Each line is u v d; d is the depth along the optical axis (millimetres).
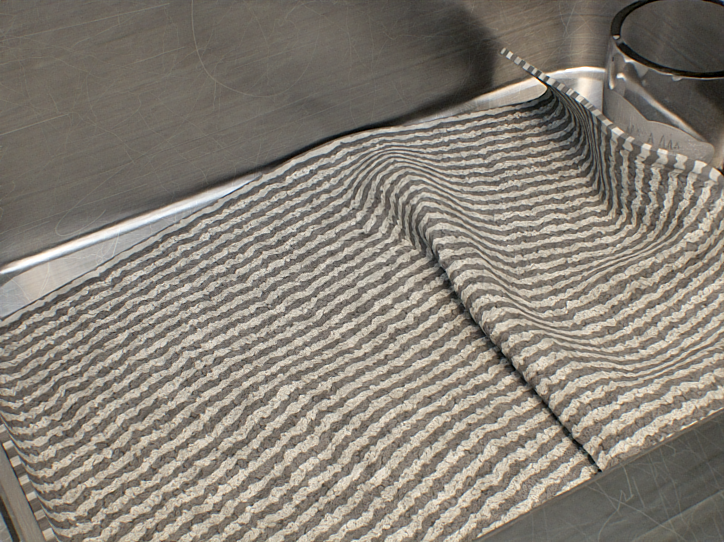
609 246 611
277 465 506
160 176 630
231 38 605
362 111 678
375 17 646
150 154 619
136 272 602
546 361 523
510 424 516
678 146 572
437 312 573
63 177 599
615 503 289
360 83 666
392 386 532
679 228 583
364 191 633
